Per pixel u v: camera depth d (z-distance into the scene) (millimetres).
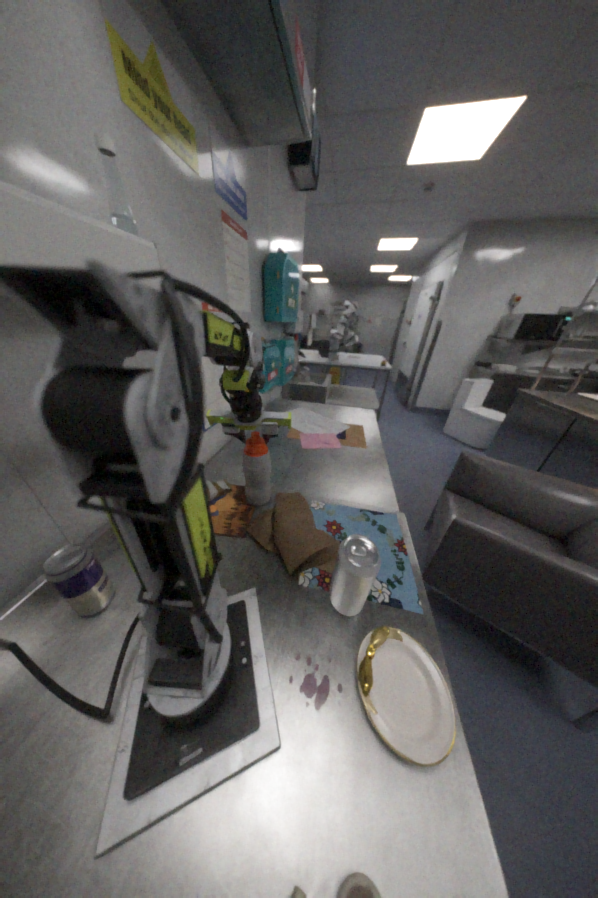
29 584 381
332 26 998
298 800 235
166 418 134
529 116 1362
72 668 313
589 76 1136
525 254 2728
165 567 236
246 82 593
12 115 291
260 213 992
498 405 3076
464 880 205
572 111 1317
